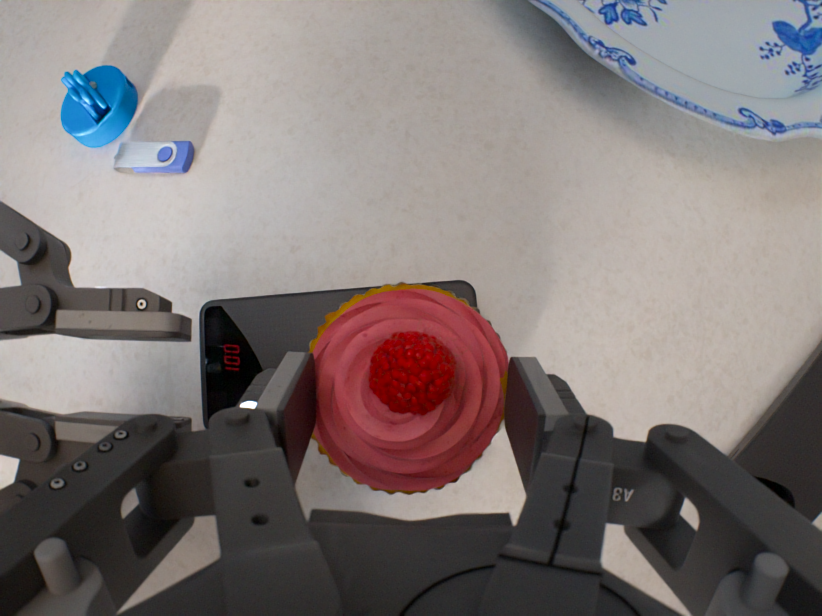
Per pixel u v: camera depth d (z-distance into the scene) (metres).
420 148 0.279
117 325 0.127
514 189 0.273
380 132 0.282
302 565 0.054
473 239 0.270
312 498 0.252
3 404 0.131
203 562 0.248
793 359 0.250
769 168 0.269
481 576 0.063
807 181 0.267
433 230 0.271
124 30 0.307
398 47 0.291
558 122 0.279
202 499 0.097
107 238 0.280
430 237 0.271
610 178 0.272
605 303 0.261
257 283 0.271
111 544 0.075
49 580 0.057
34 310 0.120
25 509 0.065
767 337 0.253
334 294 0.252
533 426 0.113
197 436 0.103
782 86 0.266
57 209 0.286
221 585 0.059
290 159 0.282
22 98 0.304
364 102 0.286
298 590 0.050
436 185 0.275
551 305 0.262
